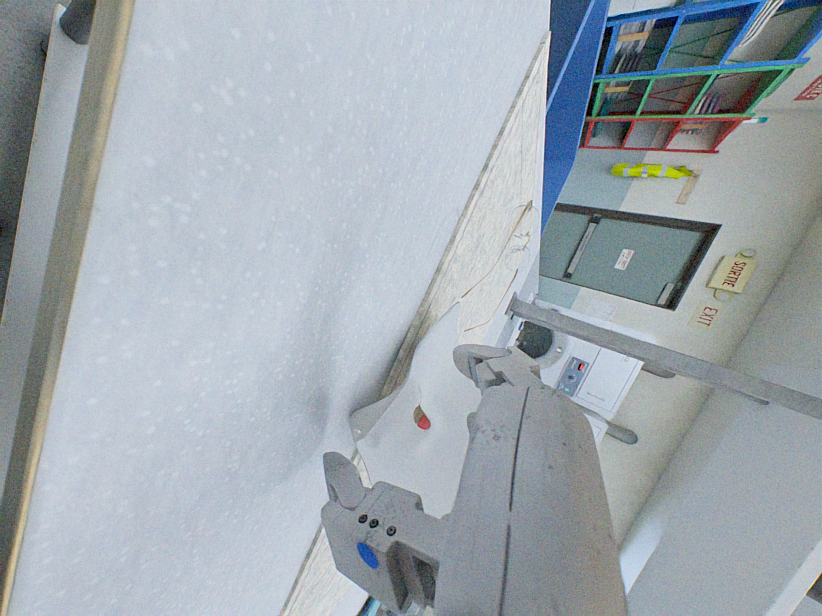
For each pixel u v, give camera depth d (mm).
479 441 85
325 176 96
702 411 2749
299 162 87
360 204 116
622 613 53
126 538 88
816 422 443
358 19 84
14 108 509
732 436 584
